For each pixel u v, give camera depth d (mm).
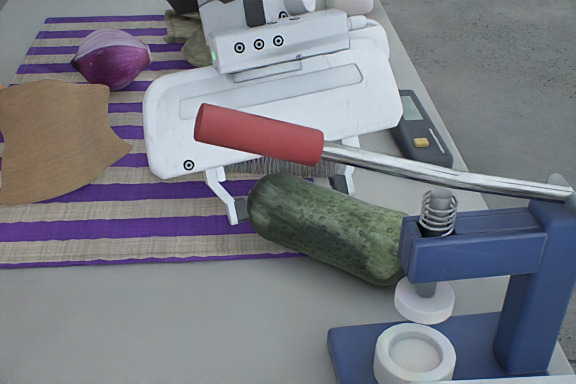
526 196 363
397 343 437
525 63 3016
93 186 623
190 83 508
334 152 331
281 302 507
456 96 2759
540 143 2468
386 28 935
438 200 356
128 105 750
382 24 947
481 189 356
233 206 538
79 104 617
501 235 366
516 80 2880
